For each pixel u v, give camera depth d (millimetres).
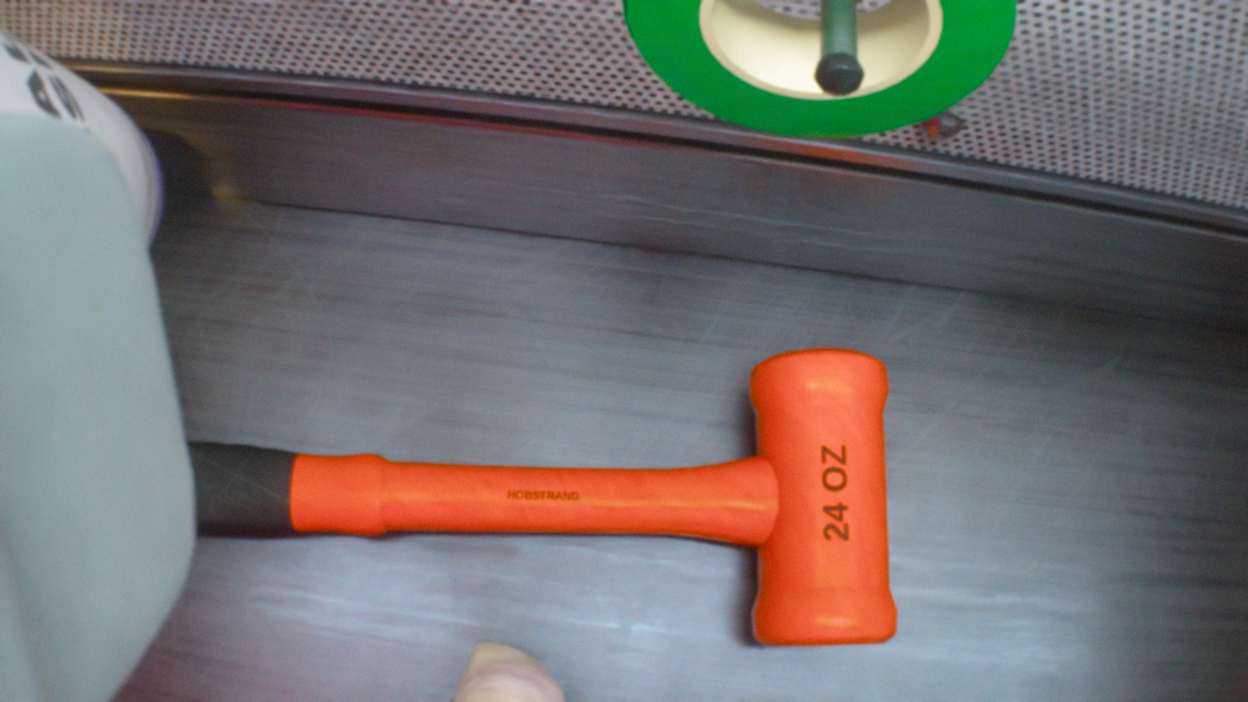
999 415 410
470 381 402
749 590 384
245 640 367
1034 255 381
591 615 378
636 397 404
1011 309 424
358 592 375
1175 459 408
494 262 417
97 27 288
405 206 407
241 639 367
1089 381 416
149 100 337
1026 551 394
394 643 370
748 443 401
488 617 375
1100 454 407
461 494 358
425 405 398
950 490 399
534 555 383
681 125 311
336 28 282
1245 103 256
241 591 372
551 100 311
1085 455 407
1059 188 316
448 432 395
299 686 363
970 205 348
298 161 376
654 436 399
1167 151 318
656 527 360
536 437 397
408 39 284
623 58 283
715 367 409
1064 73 260
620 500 359
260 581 374
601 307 414
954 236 374
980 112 286
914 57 180
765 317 416
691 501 358
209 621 368
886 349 415
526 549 384
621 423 400
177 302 404
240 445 365
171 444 54
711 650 377
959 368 415
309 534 380
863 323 418
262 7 273
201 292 406
